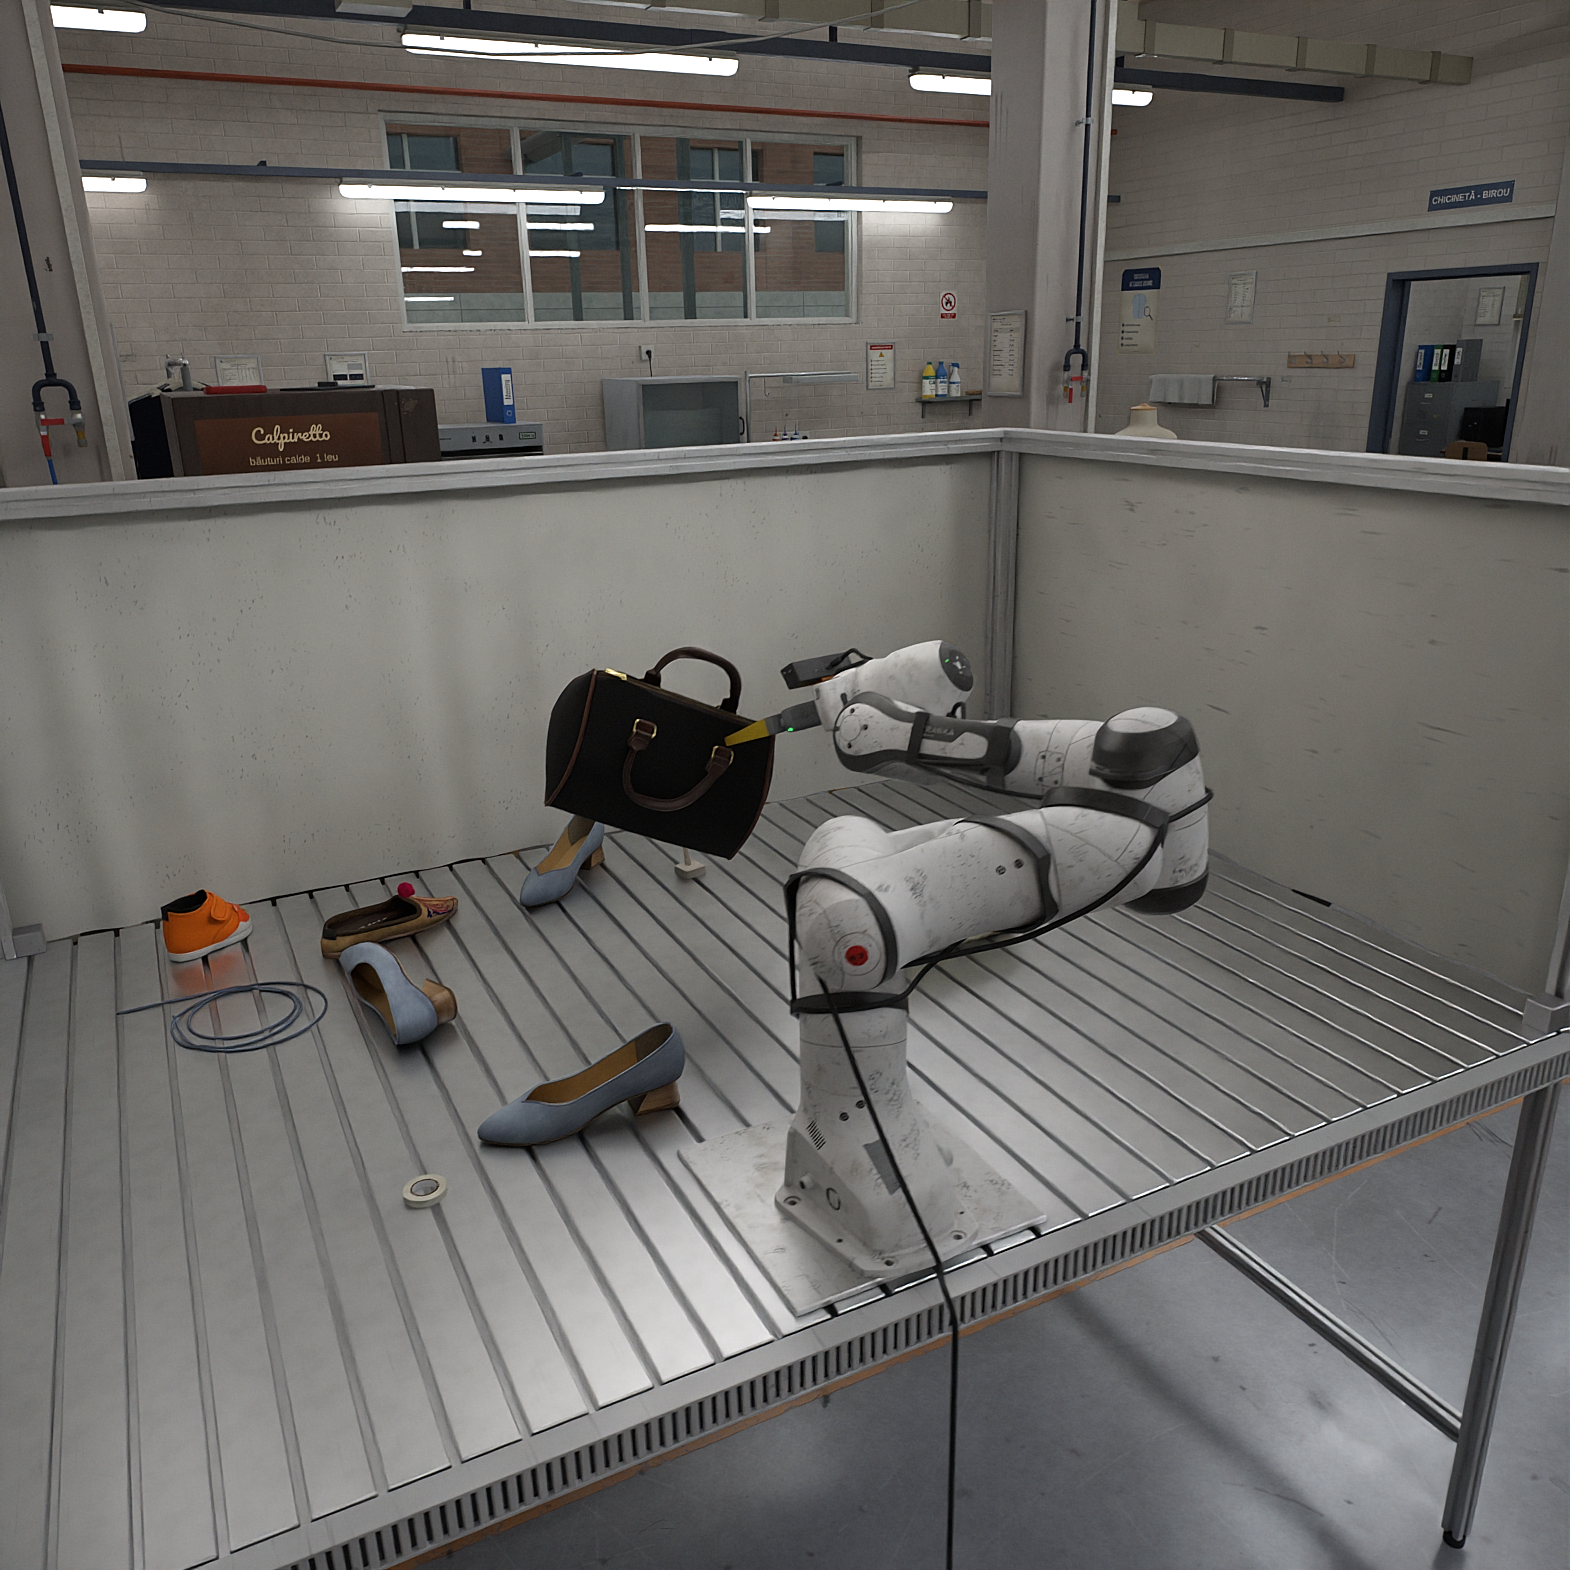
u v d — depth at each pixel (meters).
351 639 2.099
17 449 3.623
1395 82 7.430
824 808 2.512
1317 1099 1.518
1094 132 4.912
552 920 2.046
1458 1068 1.574
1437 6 7.133
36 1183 1.422
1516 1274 1.811
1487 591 1.707
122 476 3.735
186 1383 1.139
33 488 1.805
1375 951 1.876
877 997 1.270
